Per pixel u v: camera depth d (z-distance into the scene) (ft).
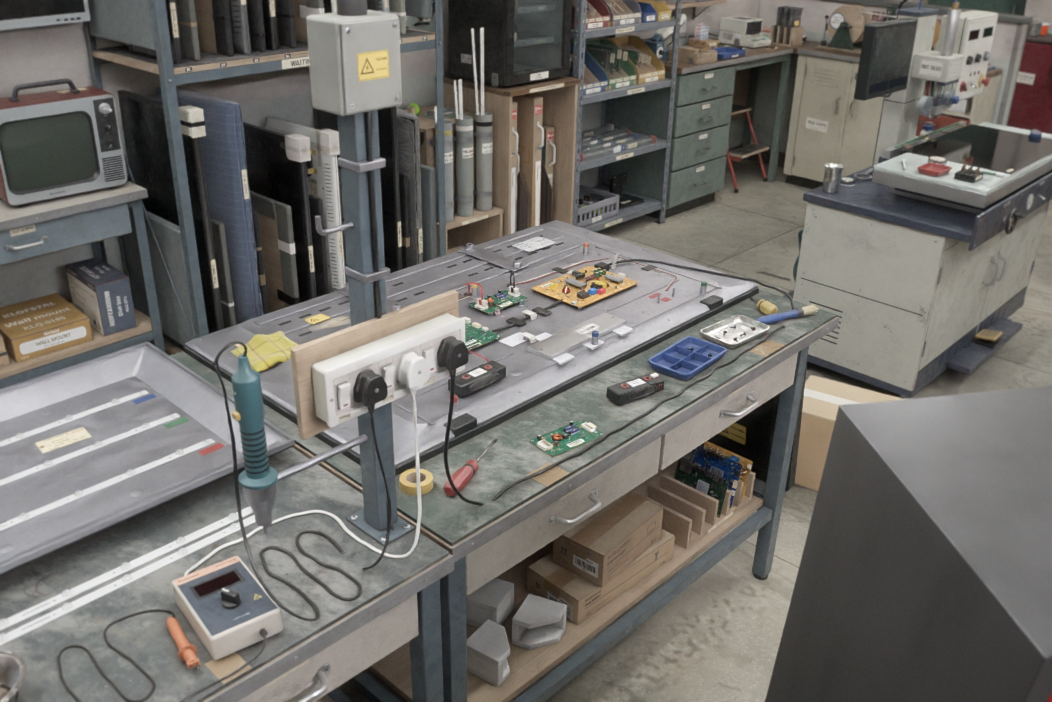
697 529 7.844
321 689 4.517
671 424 6.307
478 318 7.230
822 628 4.015
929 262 10.693
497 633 6.501
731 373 6.825
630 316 7.314
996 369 12.632
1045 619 2.792
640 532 7.179
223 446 5.695
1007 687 2.833
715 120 17.916
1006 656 2.832
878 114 18.360
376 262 4.426
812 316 7.753
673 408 6.357
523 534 5.624
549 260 8.353
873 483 3.541
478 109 13.943
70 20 10.135
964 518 3.187
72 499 5.167
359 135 4.151
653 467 6.509
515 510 5.335
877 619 3.568
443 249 13.453
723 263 15.972
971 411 3.753
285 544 4.988
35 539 4.851
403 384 4.618
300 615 4.508
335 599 4.615
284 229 11.720
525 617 6.649
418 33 12.098
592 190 17.119
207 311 11.273
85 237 10.091
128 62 10.215
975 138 12.401
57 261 11.402
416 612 5.045
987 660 2.924
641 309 7.437
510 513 5.308
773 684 4.547
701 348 7.053
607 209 16.648
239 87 12.423
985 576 2.947
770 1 20.464
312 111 13.361
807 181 20.039
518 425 6.126
